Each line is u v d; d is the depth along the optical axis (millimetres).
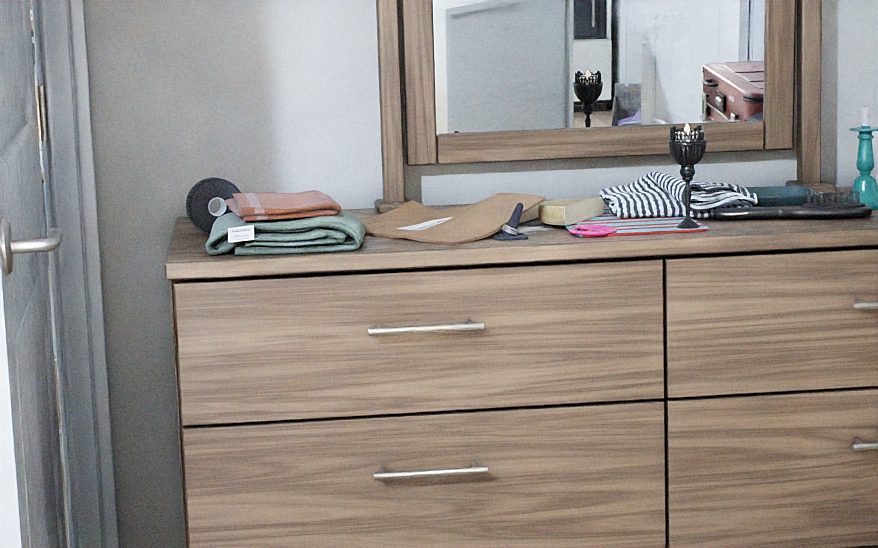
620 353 2582
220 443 2541
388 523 2587
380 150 2994
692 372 2599
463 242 2569
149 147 2951
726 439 2621
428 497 2587
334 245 2536
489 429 2580
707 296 2582
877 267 2603
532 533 2613
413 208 2873
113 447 3028
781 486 2643
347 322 2532
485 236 2600
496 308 2552
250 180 2978
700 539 2643
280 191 2987
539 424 2587
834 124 3071
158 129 2948
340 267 2507
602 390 2589
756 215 2700
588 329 2571
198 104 2949
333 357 2538
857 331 2616
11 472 2101
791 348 2609
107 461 3013
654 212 2728
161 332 3004
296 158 2981
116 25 2913
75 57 2898
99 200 2957
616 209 2761
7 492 2104
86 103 2912
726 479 2631
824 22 3039
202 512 2554
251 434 2543
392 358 2547
